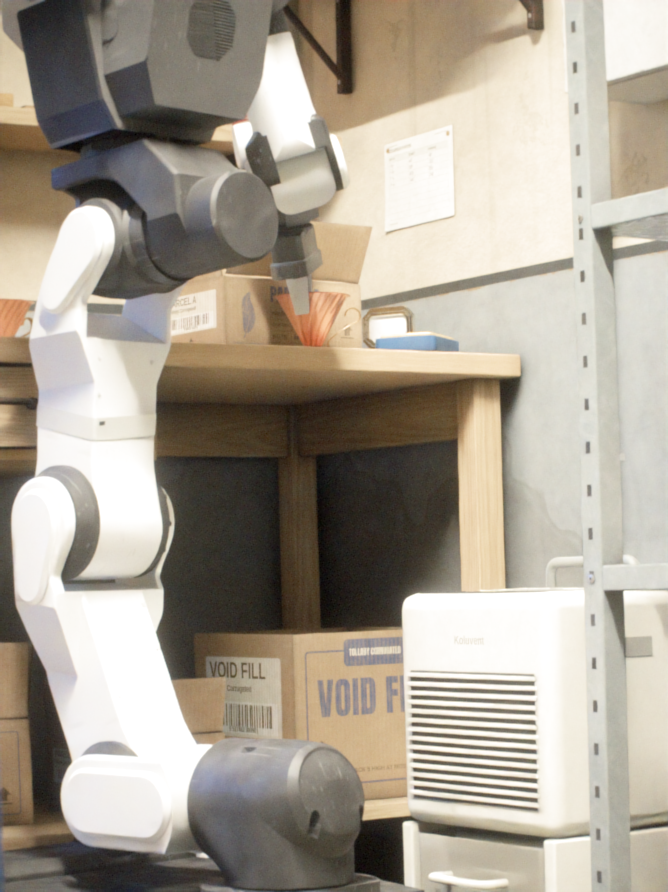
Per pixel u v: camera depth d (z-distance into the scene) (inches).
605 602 103.44
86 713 109.63
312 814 100.62
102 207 107.87
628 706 111.71
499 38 140.62
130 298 111.65
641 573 101.17
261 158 117.83
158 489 112.50
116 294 110.17
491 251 141.63
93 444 109.24
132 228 106.94
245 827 101.24
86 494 108.77
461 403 139.07
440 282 146.16
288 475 155.62
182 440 150.82
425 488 147.78
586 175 103.77
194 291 136.90
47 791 146.90
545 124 136.97
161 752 108.34
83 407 109.64
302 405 155.01
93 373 109.01
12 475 137.28
